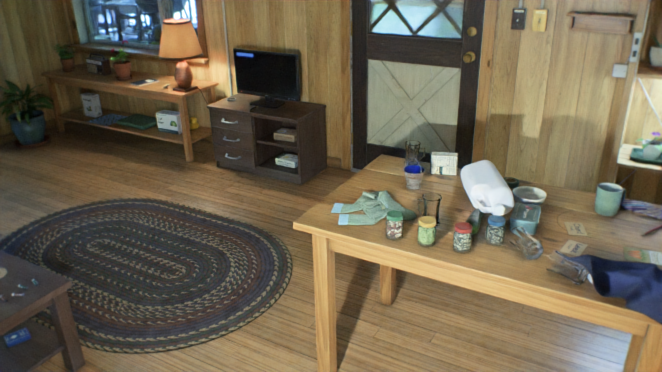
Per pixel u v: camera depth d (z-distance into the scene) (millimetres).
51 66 5338
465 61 3514
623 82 3169
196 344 2550
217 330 2632
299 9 4050
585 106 3319
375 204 2110
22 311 2111
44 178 4332
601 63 3191
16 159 4712
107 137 5158
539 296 1715
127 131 4816
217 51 4574
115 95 5408
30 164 4601
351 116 4160
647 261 1733
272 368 2405
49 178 4329
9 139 5102
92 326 2678
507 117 3579
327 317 2184
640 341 2199
